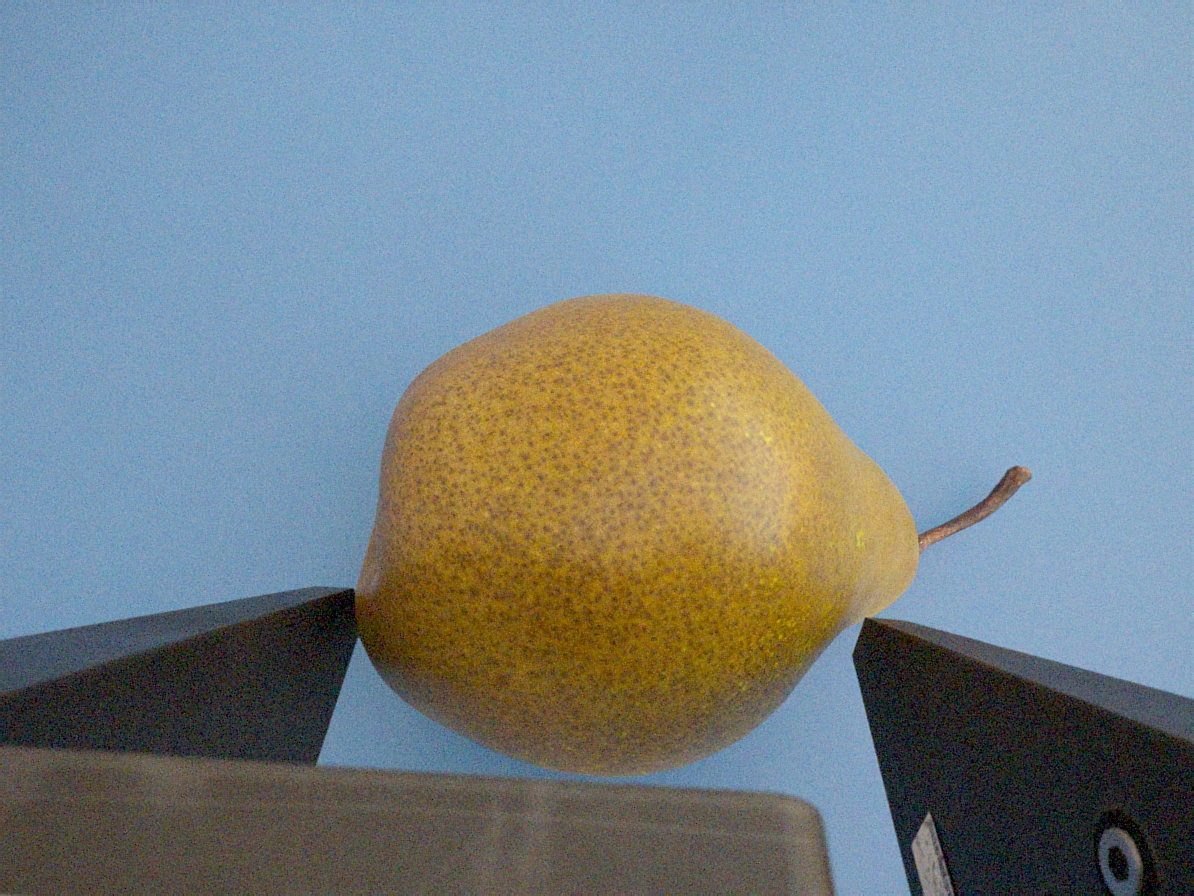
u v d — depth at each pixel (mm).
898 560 153
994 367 196
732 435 114
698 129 211
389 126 208
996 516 187
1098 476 190
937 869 107
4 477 183
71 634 84
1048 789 83
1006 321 199
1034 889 84
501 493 111
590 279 199
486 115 210
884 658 131
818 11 221
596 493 109
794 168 209
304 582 179
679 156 208
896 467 189
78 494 183
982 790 96
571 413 113
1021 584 183
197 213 201
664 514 109
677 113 212
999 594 183
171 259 198
